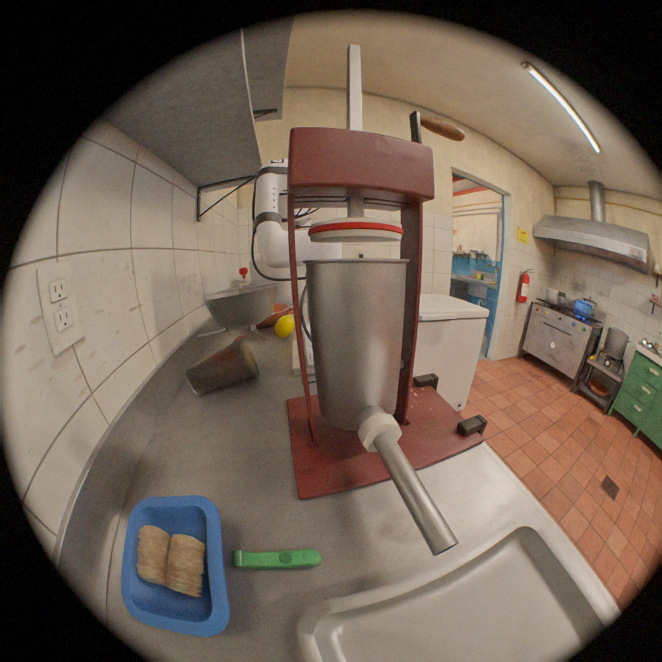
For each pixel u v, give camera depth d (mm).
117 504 130
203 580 105
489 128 920
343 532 183
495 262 3131
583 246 1461
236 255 1131
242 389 417
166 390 354
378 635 83
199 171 347
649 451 658
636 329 1043
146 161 157
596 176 668
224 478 230
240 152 327
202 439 286
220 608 75
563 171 1013
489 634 59
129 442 204
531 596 78
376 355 214
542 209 1635
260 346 619
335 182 135
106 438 154
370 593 110
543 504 812
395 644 73
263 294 471
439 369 1337
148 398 284
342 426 257
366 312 191
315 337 223
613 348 1212
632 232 600
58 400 82
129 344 254
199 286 604
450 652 54
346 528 187
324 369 231
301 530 183
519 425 1445
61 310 84
